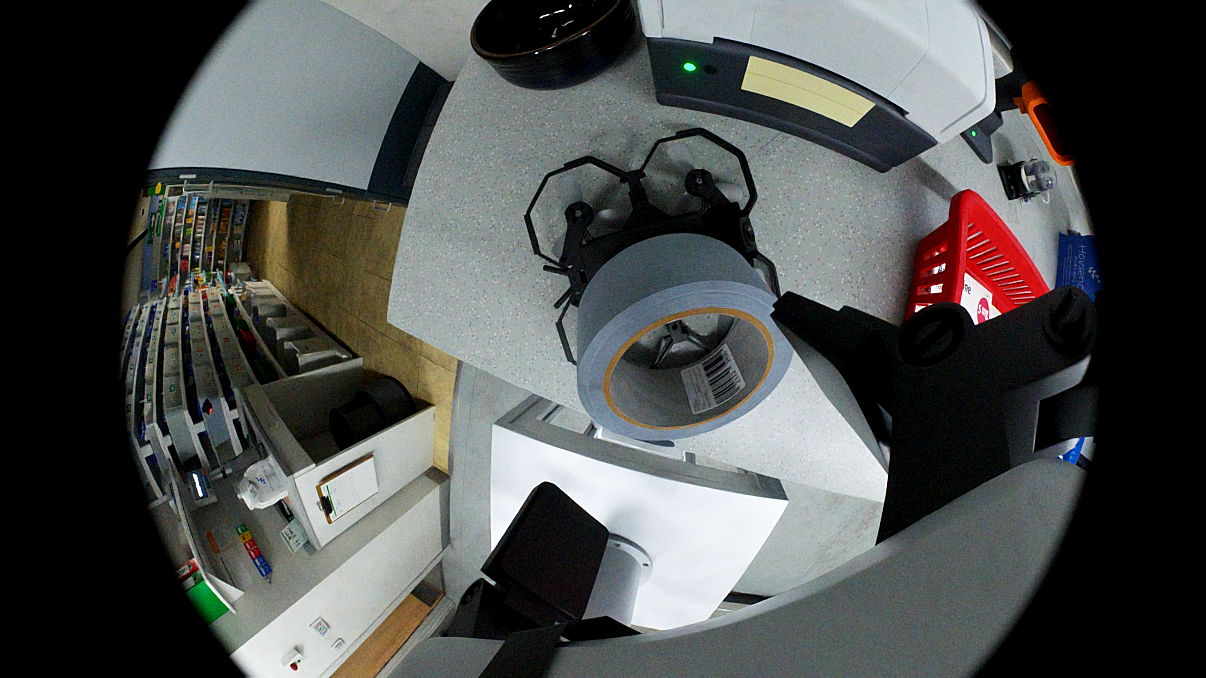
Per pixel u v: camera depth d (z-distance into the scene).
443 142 0.227
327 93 0.375
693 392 0.187
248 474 0.450
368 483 0.953
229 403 0.694
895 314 0.174
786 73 0.105
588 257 0.163
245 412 0.644
